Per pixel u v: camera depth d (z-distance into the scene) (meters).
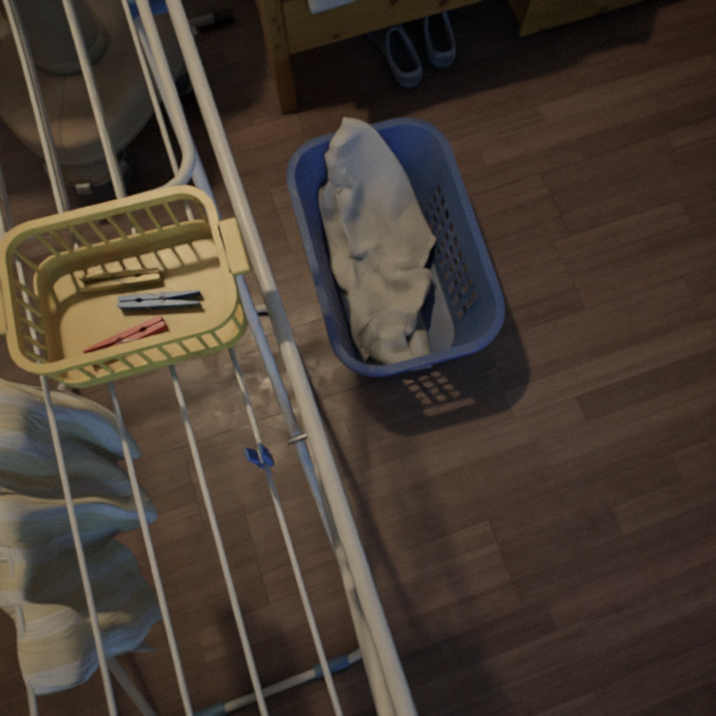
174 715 1.277
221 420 1.447
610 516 1.402
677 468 1.434
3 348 1.487
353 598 0.697
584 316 1.535
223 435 1.438
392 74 1.709
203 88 0.636
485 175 1.642
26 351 0.498
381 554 1.370
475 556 1.372
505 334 1.518
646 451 1.444
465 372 1.490
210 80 1.710
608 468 1.431
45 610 0.506
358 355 1.493
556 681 1.306
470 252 1.344
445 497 1.406
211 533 1.377
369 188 1.471
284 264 1.561
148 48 0.714
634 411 1.470
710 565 1.376
